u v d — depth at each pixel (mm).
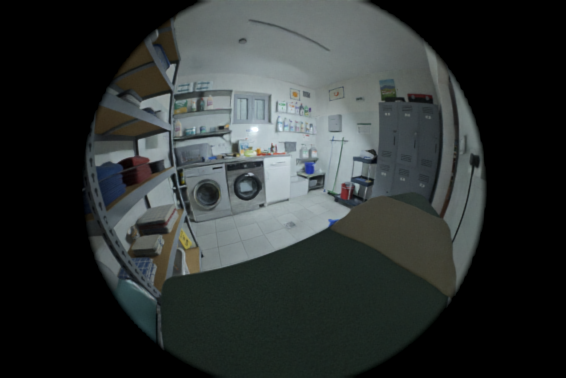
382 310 86
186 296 110
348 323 87
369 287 132
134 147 531
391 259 169
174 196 1464
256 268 190
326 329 86
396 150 1230
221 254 1176
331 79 2028
